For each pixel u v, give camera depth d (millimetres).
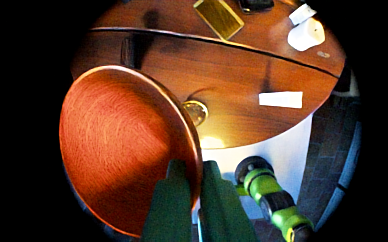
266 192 428
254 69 366
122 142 124
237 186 518
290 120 399
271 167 552
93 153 111
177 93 362
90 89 88
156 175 121
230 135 393
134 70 67
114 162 120
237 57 357
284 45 360
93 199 96
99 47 323
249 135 397
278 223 316
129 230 87
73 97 83
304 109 397
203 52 349
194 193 72
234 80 367
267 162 546
